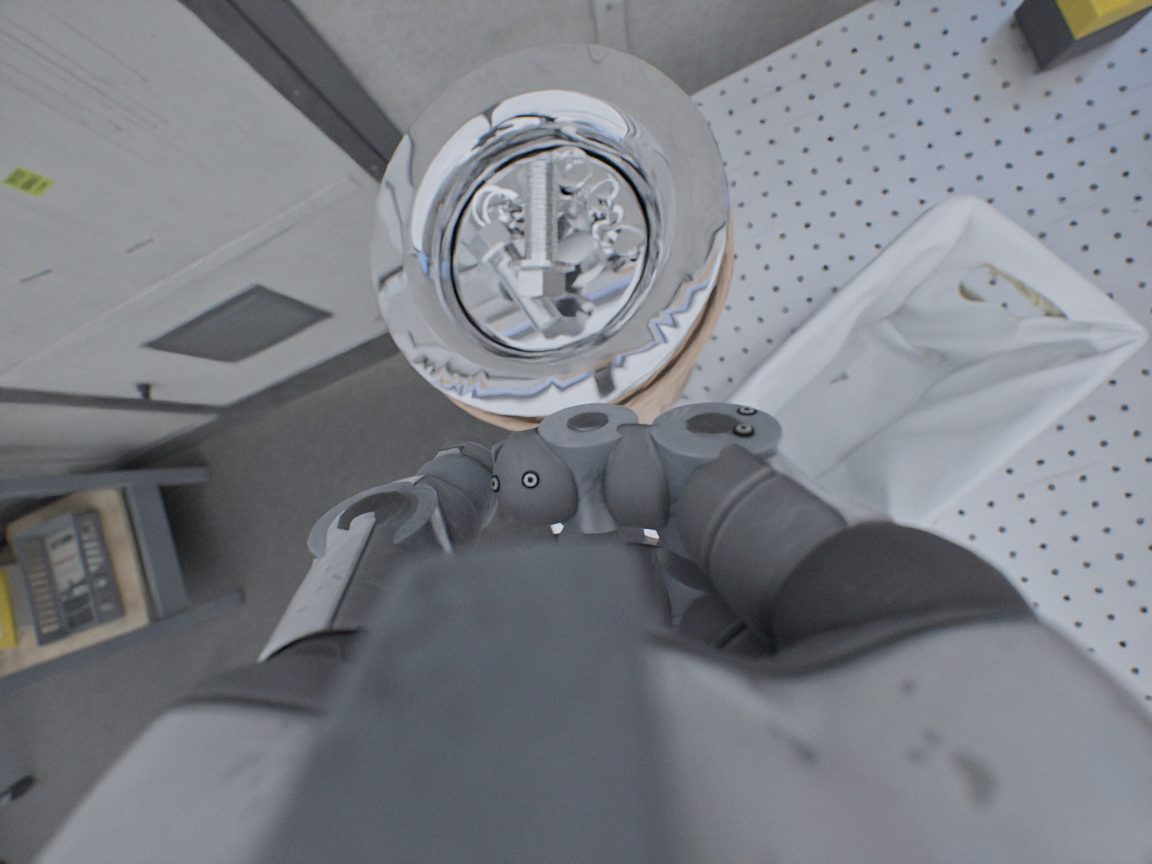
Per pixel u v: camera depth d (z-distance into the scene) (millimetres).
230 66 456
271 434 1426
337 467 1369
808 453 412
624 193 219
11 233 549
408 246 222
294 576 1400
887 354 403
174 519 1512
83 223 569
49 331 736
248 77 471
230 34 427
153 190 558
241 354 1008
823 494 58
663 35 603
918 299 347
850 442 404
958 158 404
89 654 1049
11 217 530
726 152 450
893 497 302
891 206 416
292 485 1406
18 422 991
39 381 858
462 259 238
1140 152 375
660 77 193
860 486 354
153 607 1529
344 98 526
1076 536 383
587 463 78
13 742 1677
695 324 216
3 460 1142
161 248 650
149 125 484
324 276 844
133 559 1229
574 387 201
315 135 561
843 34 427
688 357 219
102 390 965
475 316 236
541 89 207
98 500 1259
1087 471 380
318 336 1059
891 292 342
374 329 1122
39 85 418
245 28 426
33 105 431
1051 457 386
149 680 1529
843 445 406
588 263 222
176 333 855
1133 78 376
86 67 417
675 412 82
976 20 402
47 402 934
